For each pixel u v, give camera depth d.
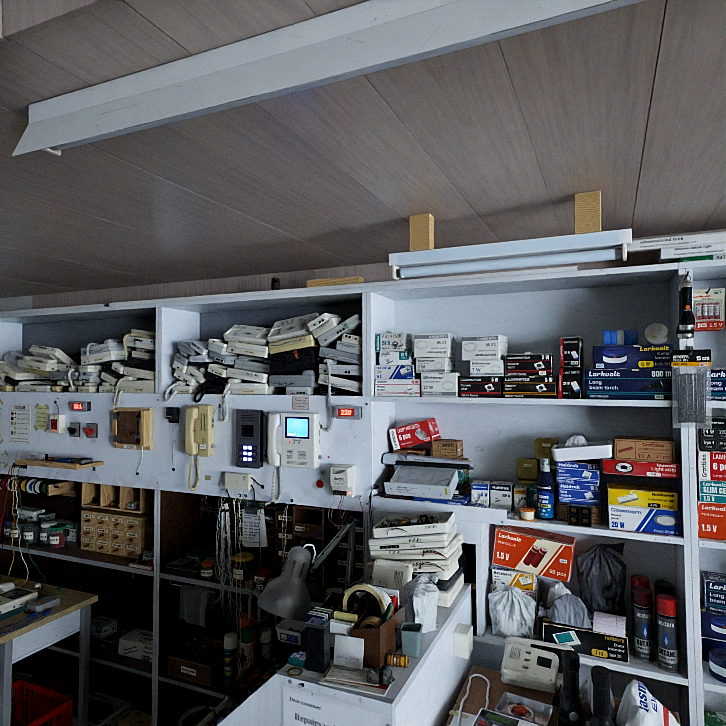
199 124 0.989
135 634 2.522
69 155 1.129
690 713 1.520
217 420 2.209
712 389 1.537
